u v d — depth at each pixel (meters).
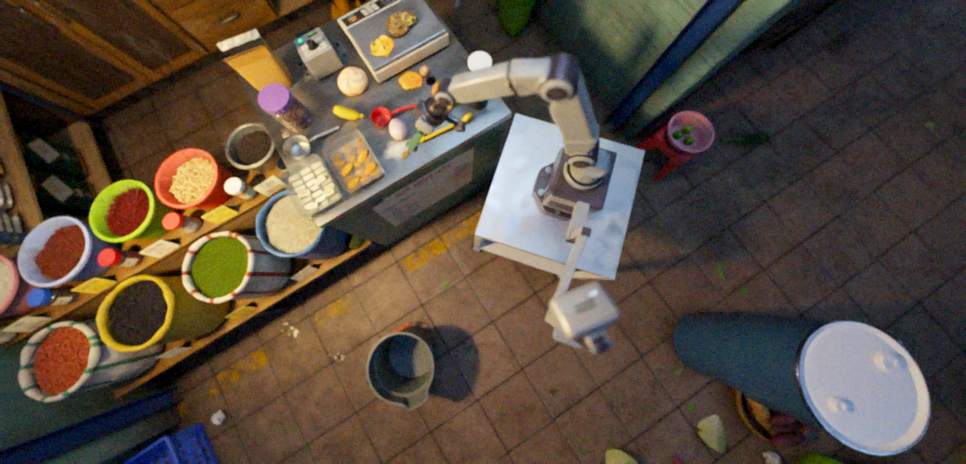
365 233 1.321
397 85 1.062
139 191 1.178
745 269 1.716
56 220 1.131
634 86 1.538
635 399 1.592
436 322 1.695
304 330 1.702
